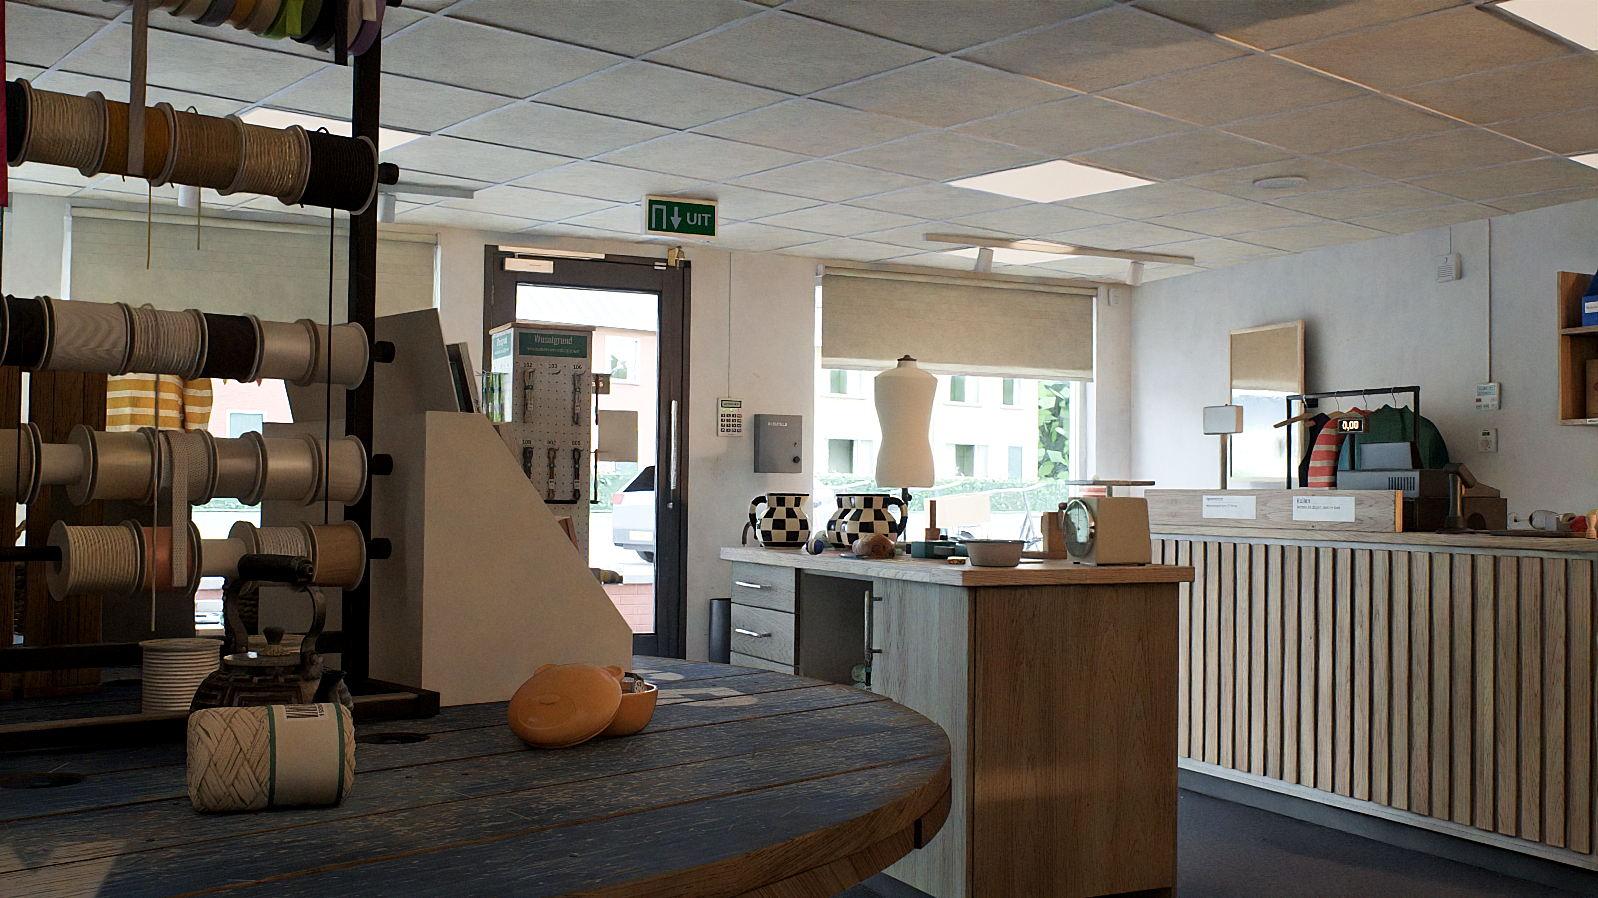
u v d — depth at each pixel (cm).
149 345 162.9
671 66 450.1
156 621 224.2
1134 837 361.9
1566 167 569.1
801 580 426.8
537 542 190.0
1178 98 479.7
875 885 394.6
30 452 155.1
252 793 118.8
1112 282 894.0
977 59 439.9
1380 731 452.1
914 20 404.3
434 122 522.6
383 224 719.3
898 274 829.3
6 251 650.9
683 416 780.3
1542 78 449.7
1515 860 414.4
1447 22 398.6
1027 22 404.7
